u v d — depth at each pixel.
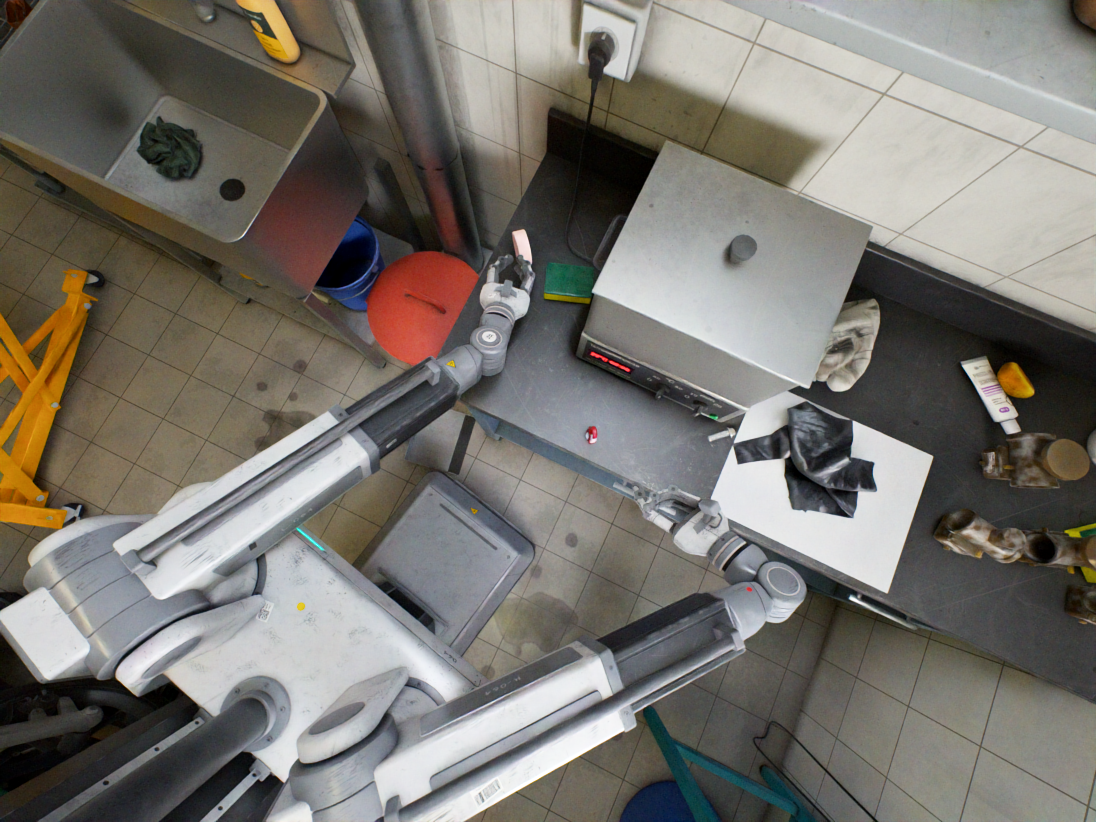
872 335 0.877
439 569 1.422
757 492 0.879
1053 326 0.838
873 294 0.950
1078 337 0.836
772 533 0.867
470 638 1.439
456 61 0.906
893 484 0.884
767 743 1.589
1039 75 0.382
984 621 0.845
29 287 1.841
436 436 1.752
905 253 0.852
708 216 0.644
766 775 1.532
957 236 0.777
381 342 1.349
